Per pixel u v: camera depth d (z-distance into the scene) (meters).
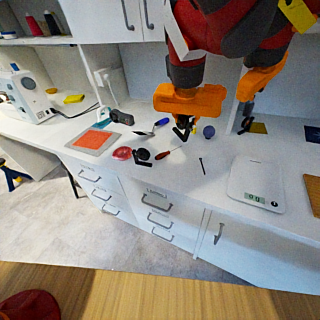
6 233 1.249
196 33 0.241
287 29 0.366
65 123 0.991
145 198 0.707
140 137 0.808
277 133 0.742
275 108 0.844
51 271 0.392
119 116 0.877
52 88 1.484
